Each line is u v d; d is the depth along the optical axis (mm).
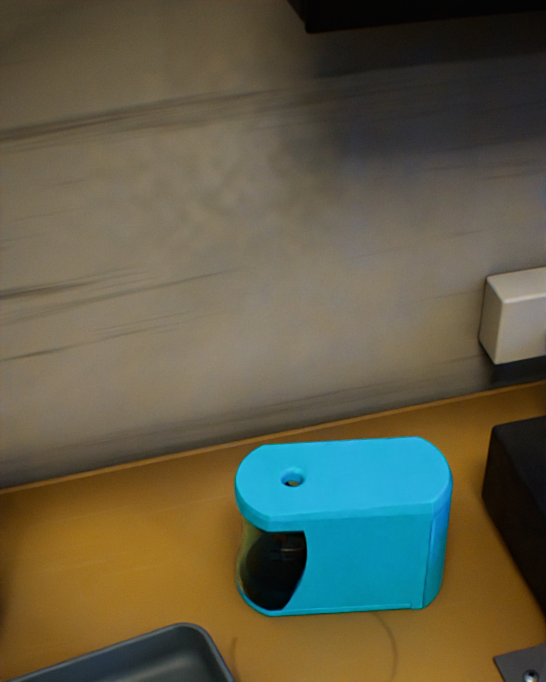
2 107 494
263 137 542
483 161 586
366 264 606
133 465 634
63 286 561
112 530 603
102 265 560
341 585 559
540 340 643
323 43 520
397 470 545
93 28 484
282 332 618
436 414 665
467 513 617
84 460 633
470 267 626
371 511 531
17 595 574
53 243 545
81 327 579
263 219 571
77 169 524
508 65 554
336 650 558
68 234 544
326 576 554
